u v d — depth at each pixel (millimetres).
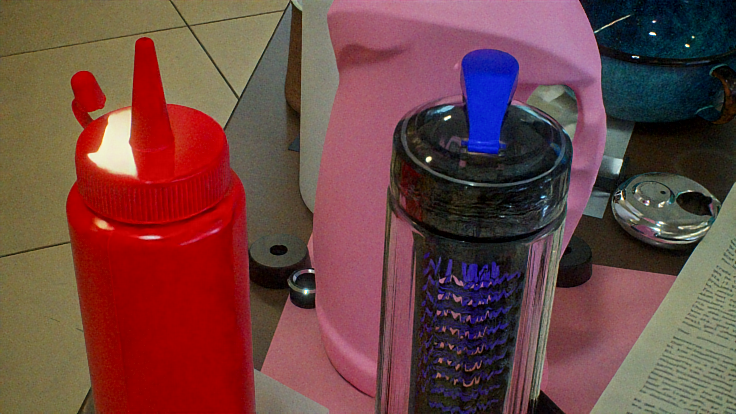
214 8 2712
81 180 519
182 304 531
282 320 772
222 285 538
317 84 801
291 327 768
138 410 561
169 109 546
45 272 2009
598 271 821
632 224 835
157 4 2716
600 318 785
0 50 2541
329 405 718
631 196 848
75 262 540
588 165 635
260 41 2608
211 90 2452
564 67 602
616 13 1029
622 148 934
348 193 668
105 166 512
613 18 1029
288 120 948
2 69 2484
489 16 588
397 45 605
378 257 672
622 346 766
